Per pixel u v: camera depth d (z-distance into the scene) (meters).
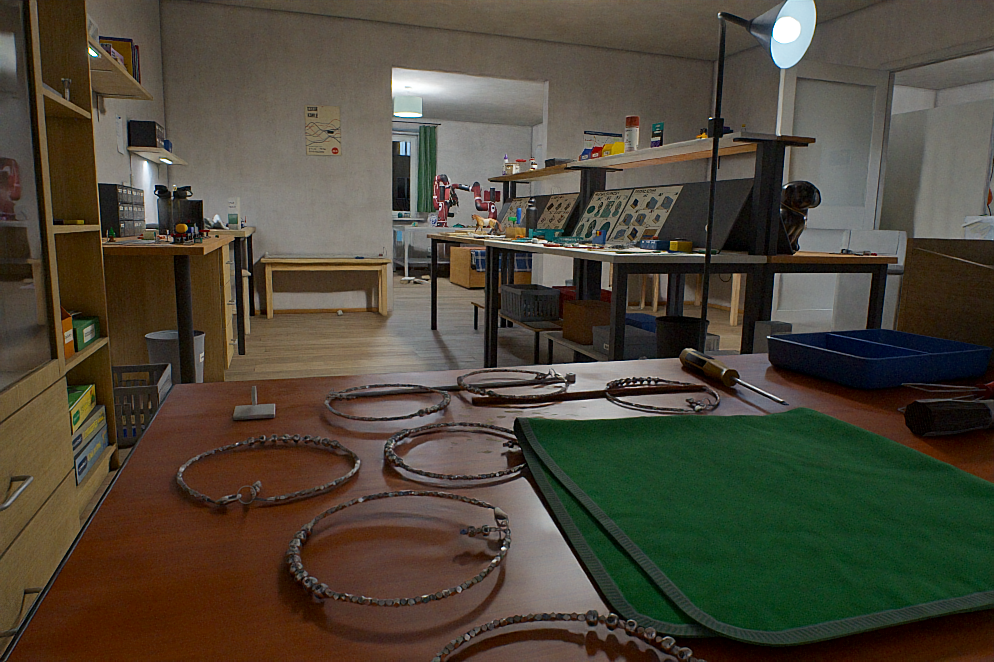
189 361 2.276
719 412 0.358
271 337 4.636
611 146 3.347
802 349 0.449
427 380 0.416
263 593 0.176
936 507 0.228
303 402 0.360
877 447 0.283
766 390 0.409
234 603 0.171
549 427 0.294
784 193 2.862
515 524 0.220
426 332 4.983
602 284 6.751
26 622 0.160
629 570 0.186
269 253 5.673
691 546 0.198
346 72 5.635
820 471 0.261
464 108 9.947
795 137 2.386
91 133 2.000
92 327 2.001
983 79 7.149
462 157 11.301
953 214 4.916
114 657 0.148
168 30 5.158
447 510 0.229
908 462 0.267
